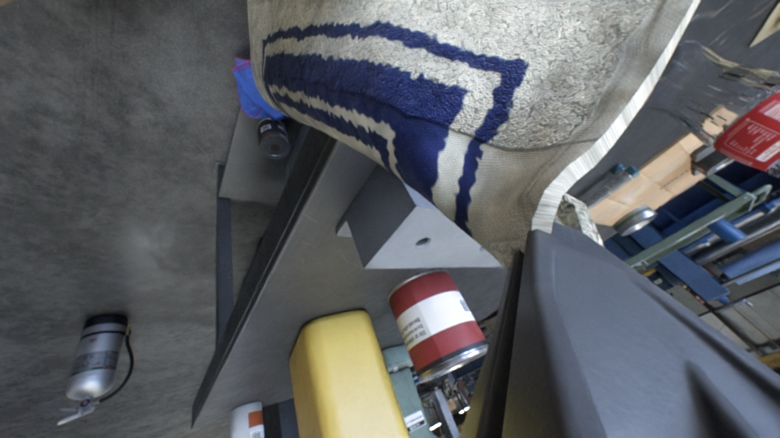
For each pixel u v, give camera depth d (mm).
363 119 103
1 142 816
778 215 2436
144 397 2723
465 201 81
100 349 1458
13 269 1147
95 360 1421
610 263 55
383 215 187
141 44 762
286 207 241
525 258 57
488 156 79
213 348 2428
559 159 61
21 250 1096
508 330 53
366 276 340
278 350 432
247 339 357
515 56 81
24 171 893
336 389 327
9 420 2108
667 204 3282
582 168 57
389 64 94
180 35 777
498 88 80
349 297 372
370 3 103
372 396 337
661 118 301
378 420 322
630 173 338
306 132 850
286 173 976
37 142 847
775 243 2413
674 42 61
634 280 52
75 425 2641
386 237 182
